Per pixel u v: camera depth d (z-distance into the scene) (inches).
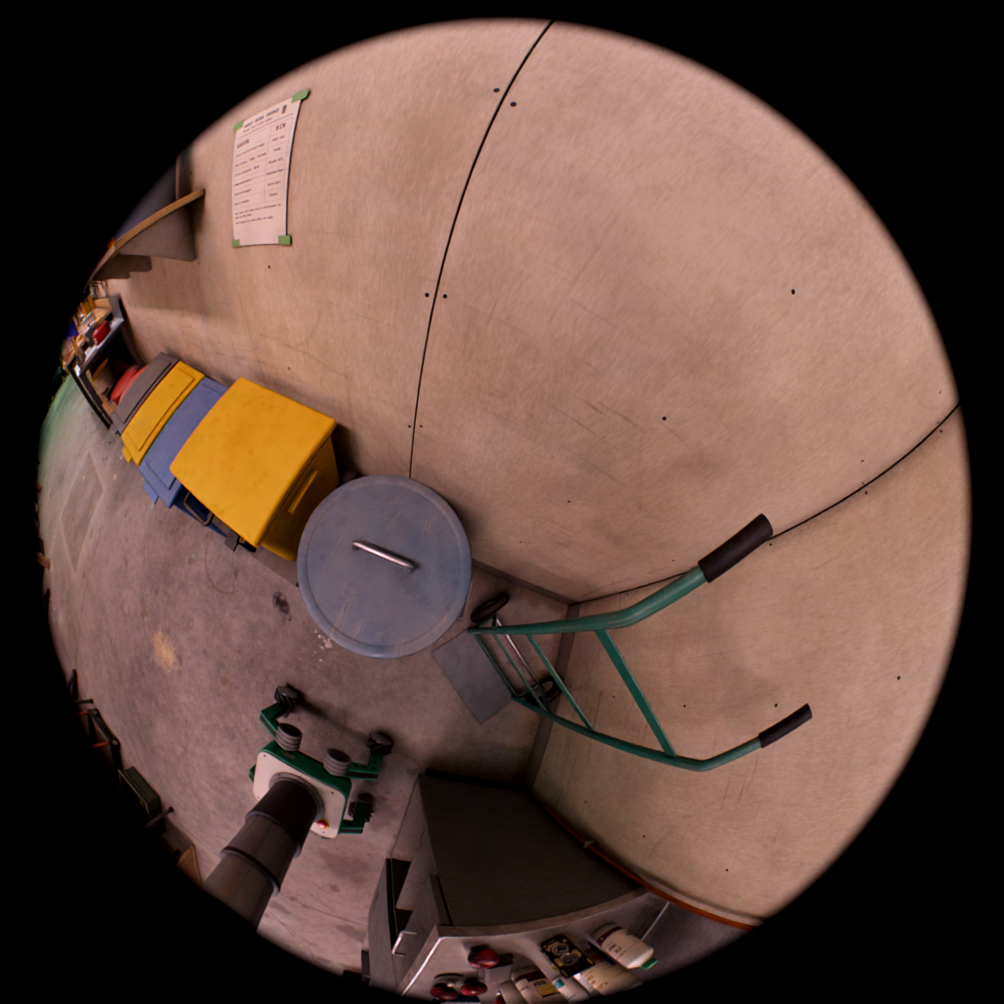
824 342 5.10
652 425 15.39
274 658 30.80
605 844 14.89
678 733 18.59
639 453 17.67
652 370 12.44
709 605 23.50
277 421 19.23
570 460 20.63
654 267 7.93
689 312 8.92
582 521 27.08
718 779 11.20
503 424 19.66
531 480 24.20
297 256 9.63
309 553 18.53
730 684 16.42
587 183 5.61
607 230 7.30
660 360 11.76
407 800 28.49
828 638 8.70
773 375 8.71
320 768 19.09
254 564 34.97
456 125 3.63
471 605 47.81
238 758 18.45
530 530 31.93
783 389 8.86
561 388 15.64
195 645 23.20
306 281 11.49
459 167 5.77
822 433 8.73
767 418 10.83
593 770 25.16
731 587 21.52
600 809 19.63
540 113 2.84
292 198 5.63
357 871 15.64
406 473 29.57
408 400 20.05
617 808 17.96
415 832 22.97
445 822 18.40
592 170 4.98
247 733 22.11
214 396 19.90
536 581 46.67
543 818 23.31
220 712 20.88
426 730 35.91
